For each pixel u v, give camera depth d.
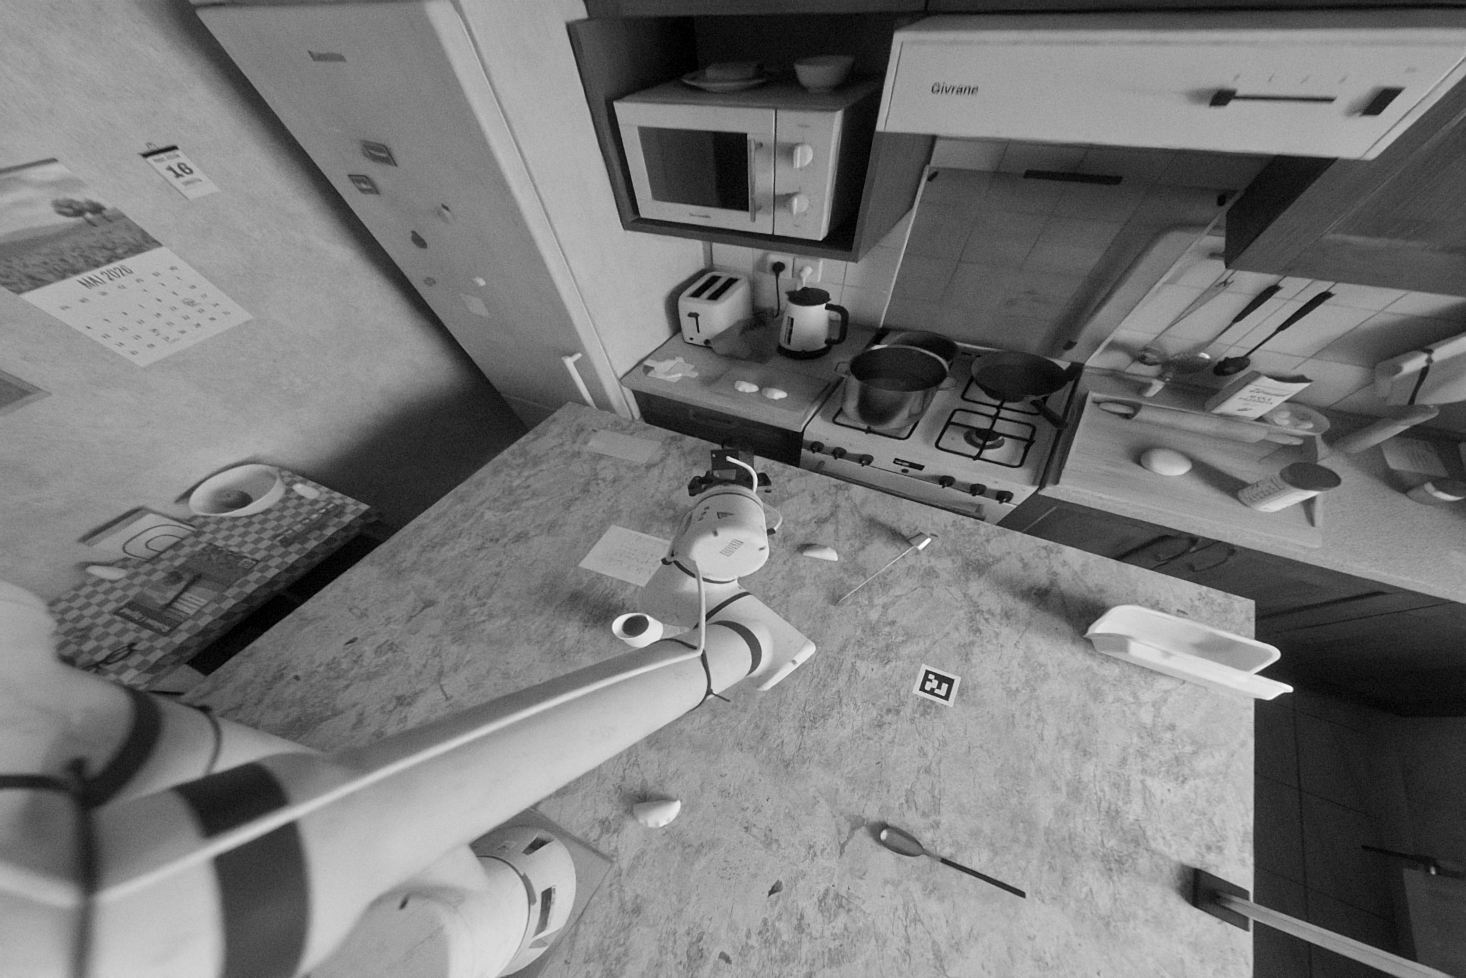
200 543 1.338
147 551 1.297
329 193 1.324
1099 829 0.724
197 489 1.362
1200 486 1.088
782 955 0.655
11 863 0.147
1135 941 0.645
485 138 0.839
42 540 1.179
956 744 0.807
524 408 1.872
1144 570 0.995
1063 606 0.954
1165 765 0.773
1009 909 0.672
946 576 1.010
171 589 1.240
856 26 0.952
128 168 1.023
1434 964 1.066
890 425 1.235
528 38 0.811
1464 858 1.178
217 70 1.061
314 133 1.000
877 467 1.353
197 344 1.245
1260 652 0.811
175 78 1.019
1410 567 0.950
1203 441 1.175
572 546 1.109
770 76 0.949
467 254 1.152
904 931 0.664
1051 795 0.755
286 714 0.897
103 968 0.145
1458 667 1.143
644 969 0.653
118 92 0.969
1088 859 0.703
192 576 1.263
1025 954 0.643
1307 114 0.553
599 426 1.372
